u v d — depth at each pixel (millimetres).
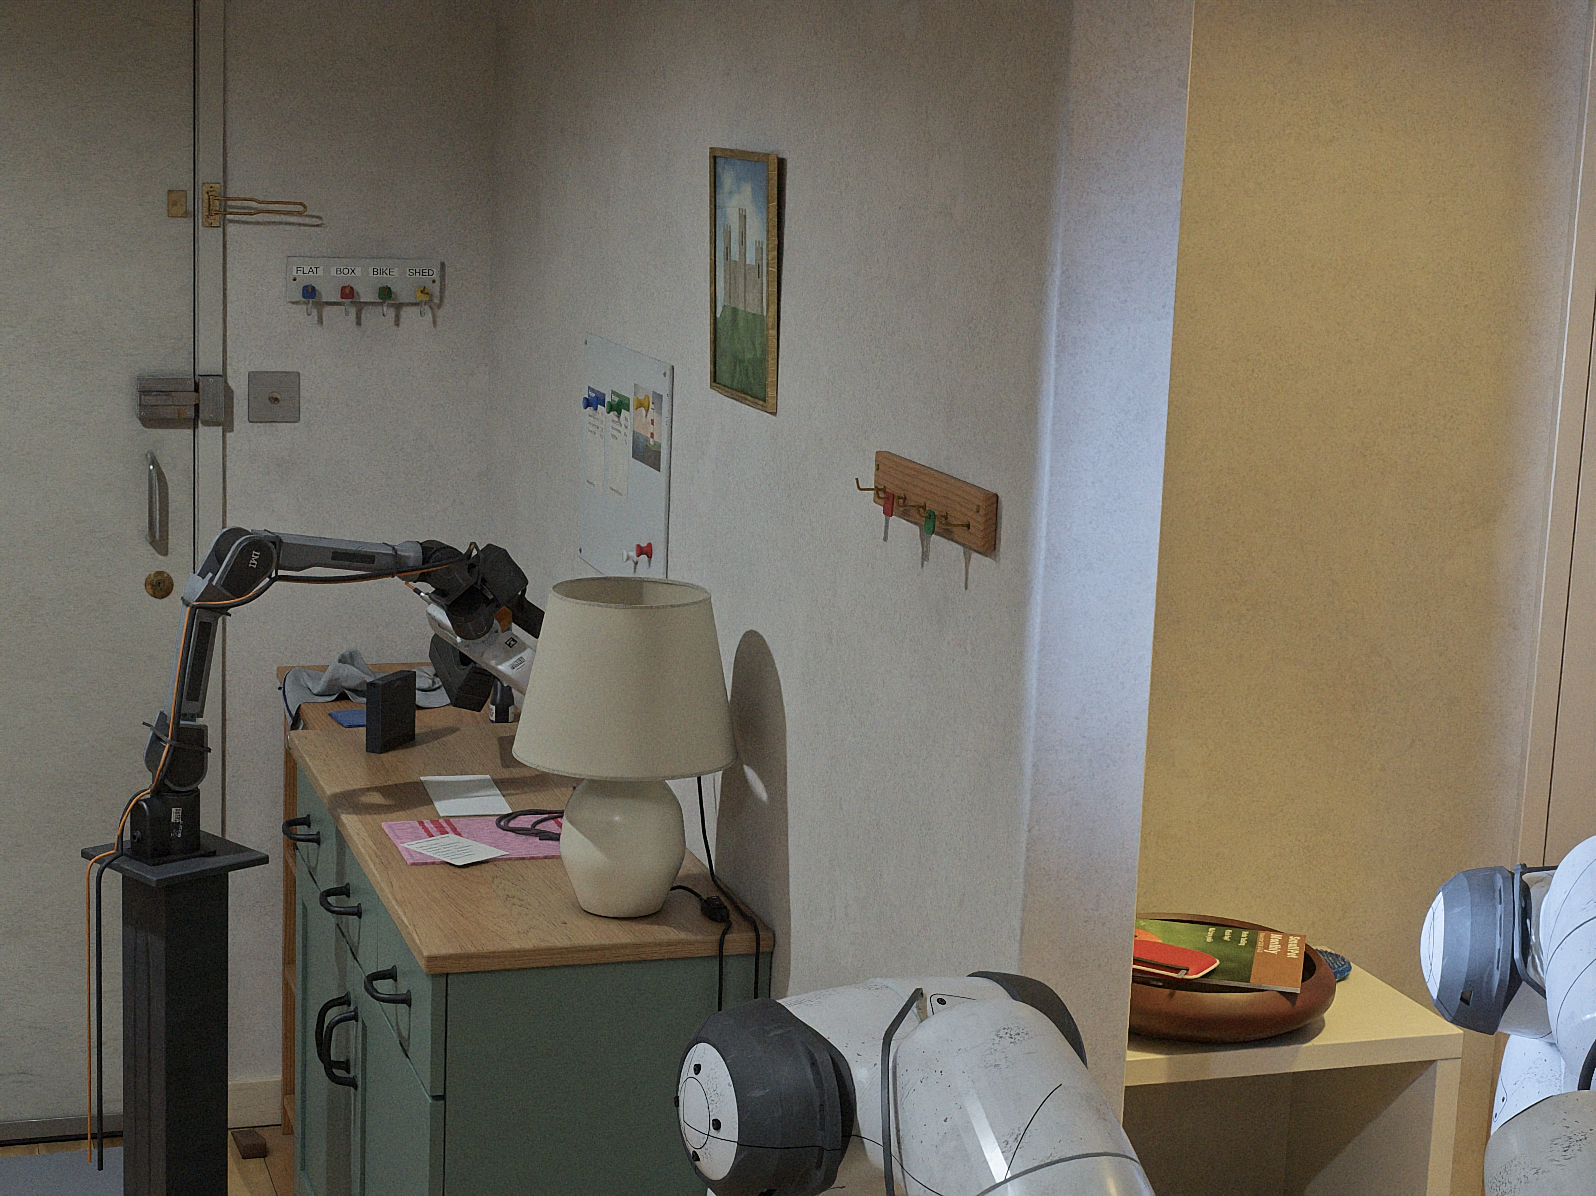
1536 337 3155
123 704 4612
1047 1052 1280
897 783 2834
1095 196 2421
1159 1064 2800
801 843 3137
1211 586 3079
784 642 3182
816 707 3077
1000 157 2541
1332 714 3160
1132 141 2423
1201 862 3141
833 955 3038
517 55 4449
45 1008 4665
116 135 4439
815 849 3090
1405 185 3064
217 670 4637
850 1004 1368
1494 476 3171
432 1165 3159
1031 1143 1238
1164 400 2480
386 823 3611
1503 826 3264
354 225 4587
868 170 2881
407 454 4688
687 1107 1353
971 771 2639
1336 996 3011
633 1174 3240
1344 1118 3100
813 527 3075
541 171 4304
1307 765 3162
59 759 4594
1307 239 3037
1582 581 3221
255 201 4489
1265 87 2987
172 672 3533
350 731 4125
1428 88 3051
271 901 4756
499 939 3156
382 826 3606
